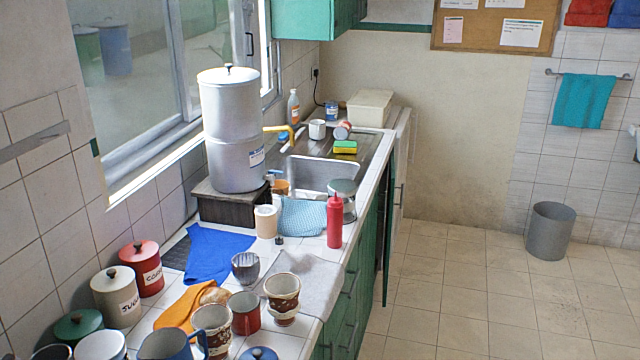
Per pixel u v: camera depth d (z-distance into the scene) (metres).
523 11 2.753
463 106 3.085
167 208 1.632
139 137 1.649
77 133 1.199
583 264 3.044
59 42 1.124
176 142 1.776
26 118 1.050
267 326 1.289
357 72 3.171
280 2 2.268
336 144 2.321
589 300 2.742
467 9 2.825
